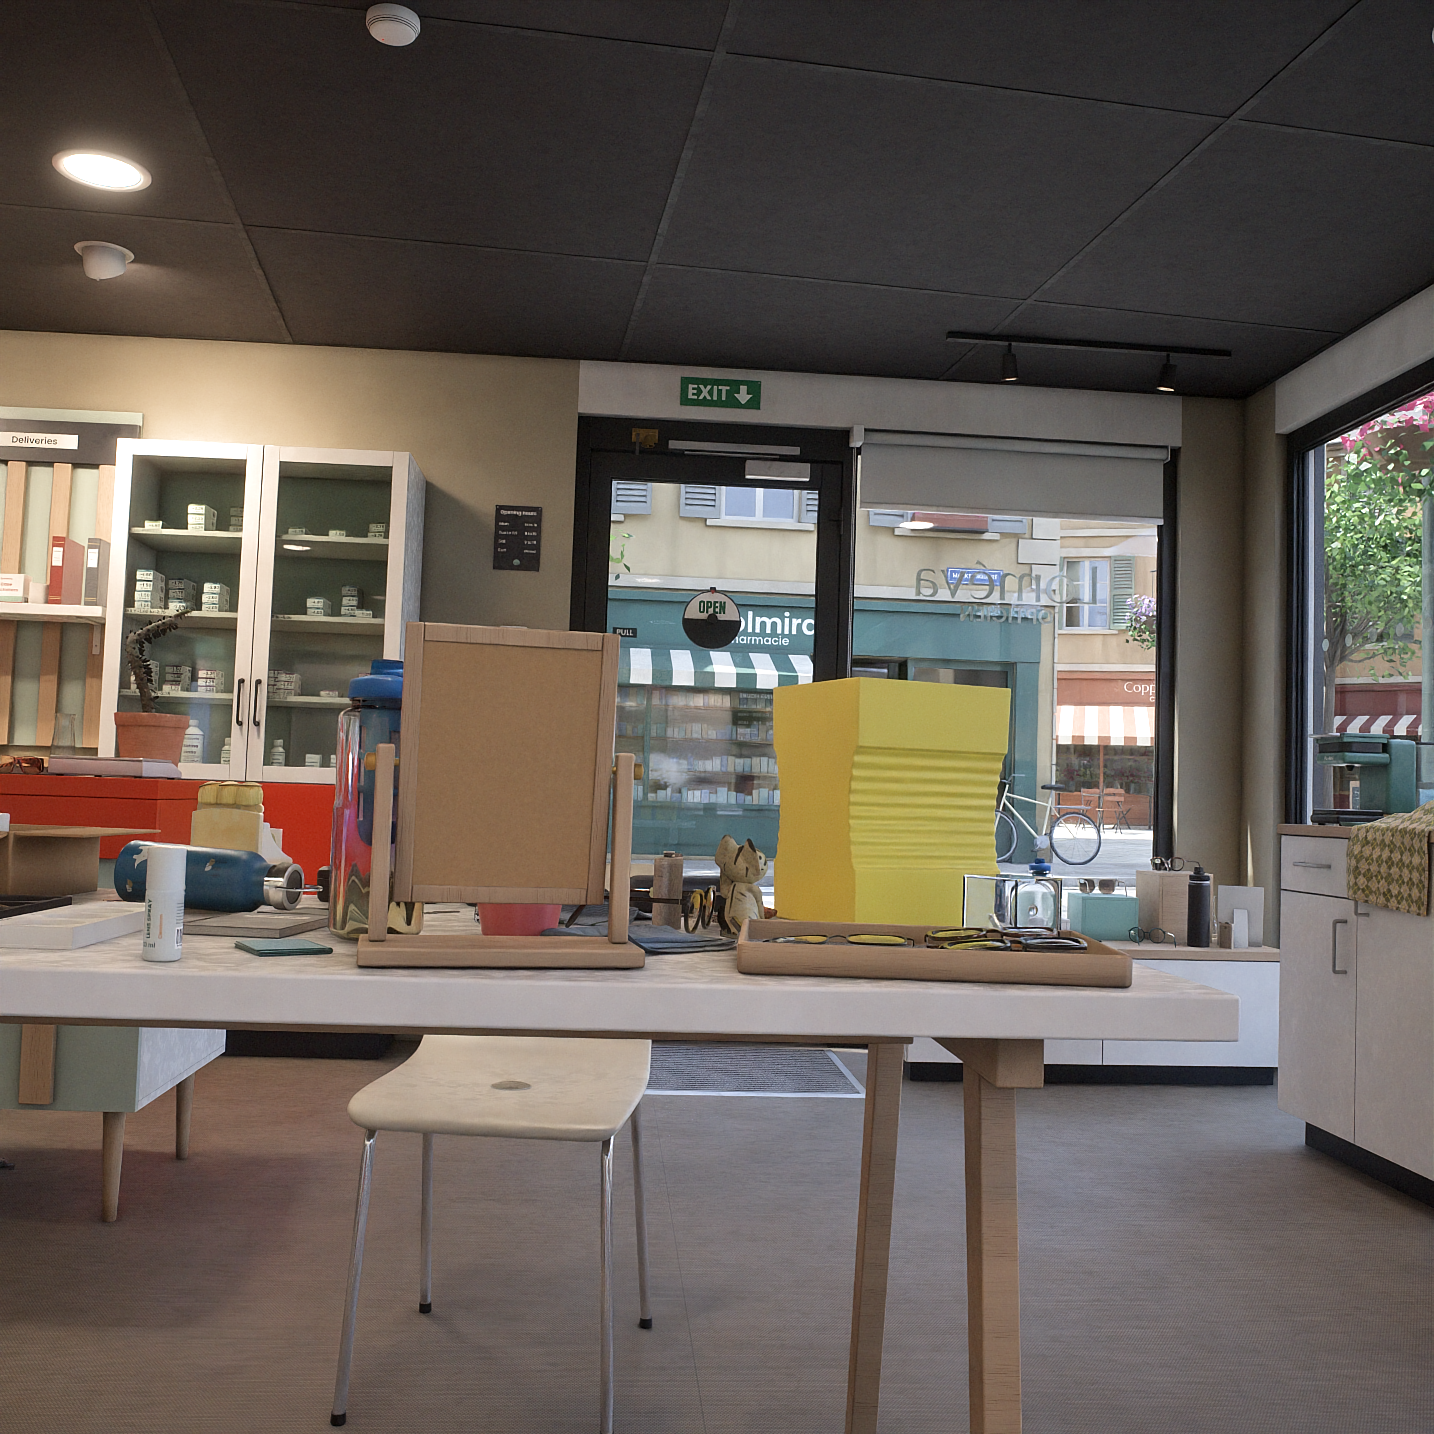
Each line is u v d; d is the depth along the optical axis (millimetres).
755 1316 2367
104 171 3567
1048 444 5150
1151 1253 2768
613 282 4264
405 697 1196
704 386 5062
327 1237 2700
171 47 2951
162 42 2925
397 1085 2043
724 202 3659
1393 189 3424
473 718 1213
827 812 1656
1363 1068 3331
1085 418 5175
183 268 4248
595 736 1239
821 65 2947
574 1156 3377
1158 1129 3857
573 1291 2457
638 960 1193
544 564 4981
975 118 3157
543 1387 2052
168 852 1139
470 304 4498
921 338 4684
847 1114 3931
